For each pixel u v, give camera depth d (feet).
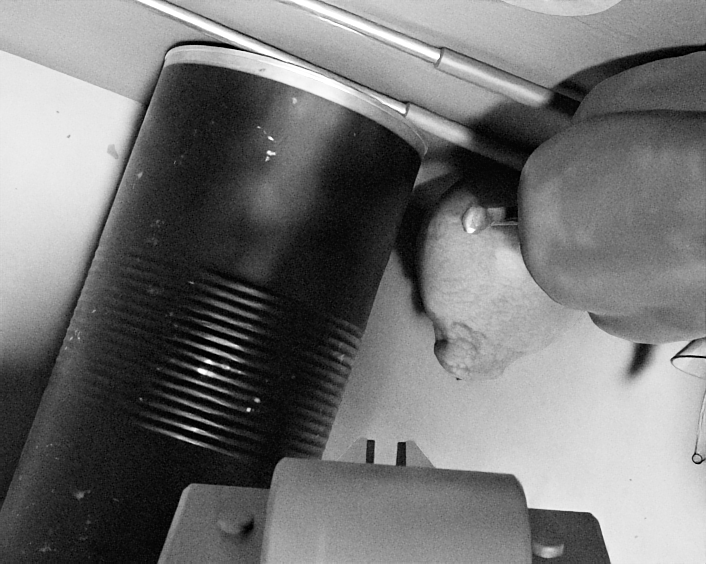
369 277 1.376
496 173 1.504
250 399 1.279
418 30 1.212
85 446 1.270
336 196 1.315
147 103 1.676
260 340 1.283
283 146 1.296
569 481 1.845
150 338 1.275
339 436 1.733
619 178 1.003
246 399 1.277
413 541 0.552
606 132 1.035
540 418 1.841
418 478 0.592
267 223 1.288
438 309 1.498
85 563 1.242
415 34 1.223
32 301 1.614
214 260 1.279
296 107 1.301
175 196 1.304
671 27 1.065
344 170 1.318
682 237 0.972
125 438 1.258
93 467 1.261
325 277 1.316
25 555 1.269
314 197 1.303
